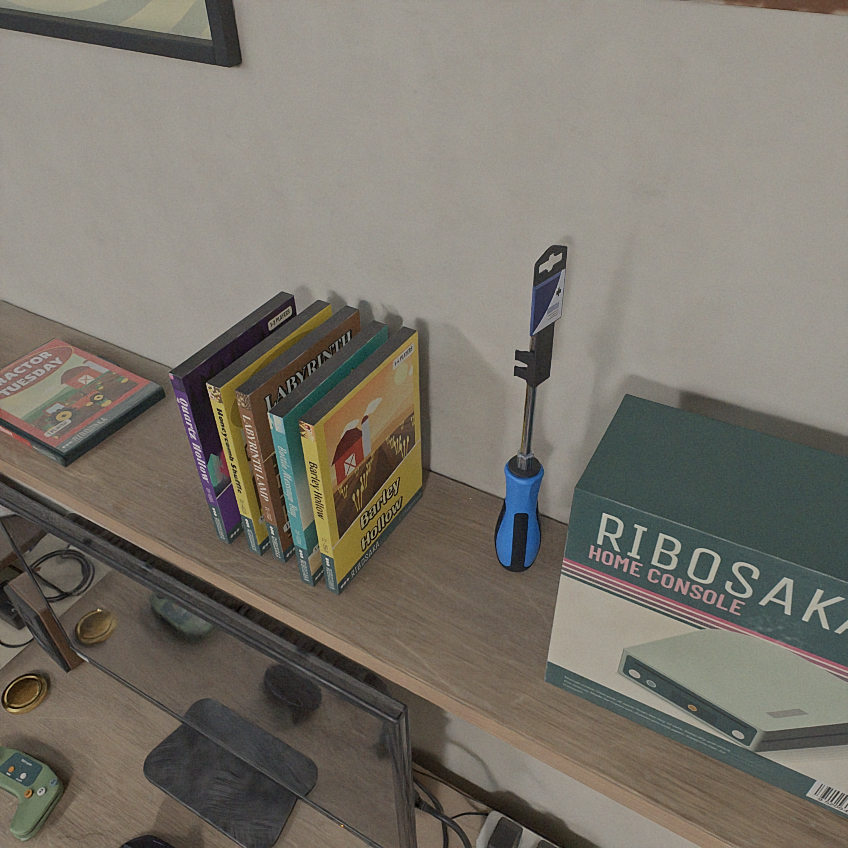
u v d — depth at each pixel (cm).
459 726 104.8
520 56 46.8
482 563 65.9
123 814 109.1
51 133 75.4
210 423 60.2
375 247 62.0
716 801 50.3
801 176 42.5
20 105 75.4
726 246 47.0
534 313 47.3
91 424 79.1
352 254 63.8
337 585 62.7
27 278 94.9
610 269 52.1
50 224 85.1
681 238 48.2
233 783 111.0
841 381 48.2
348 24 51.6
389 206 58.8
